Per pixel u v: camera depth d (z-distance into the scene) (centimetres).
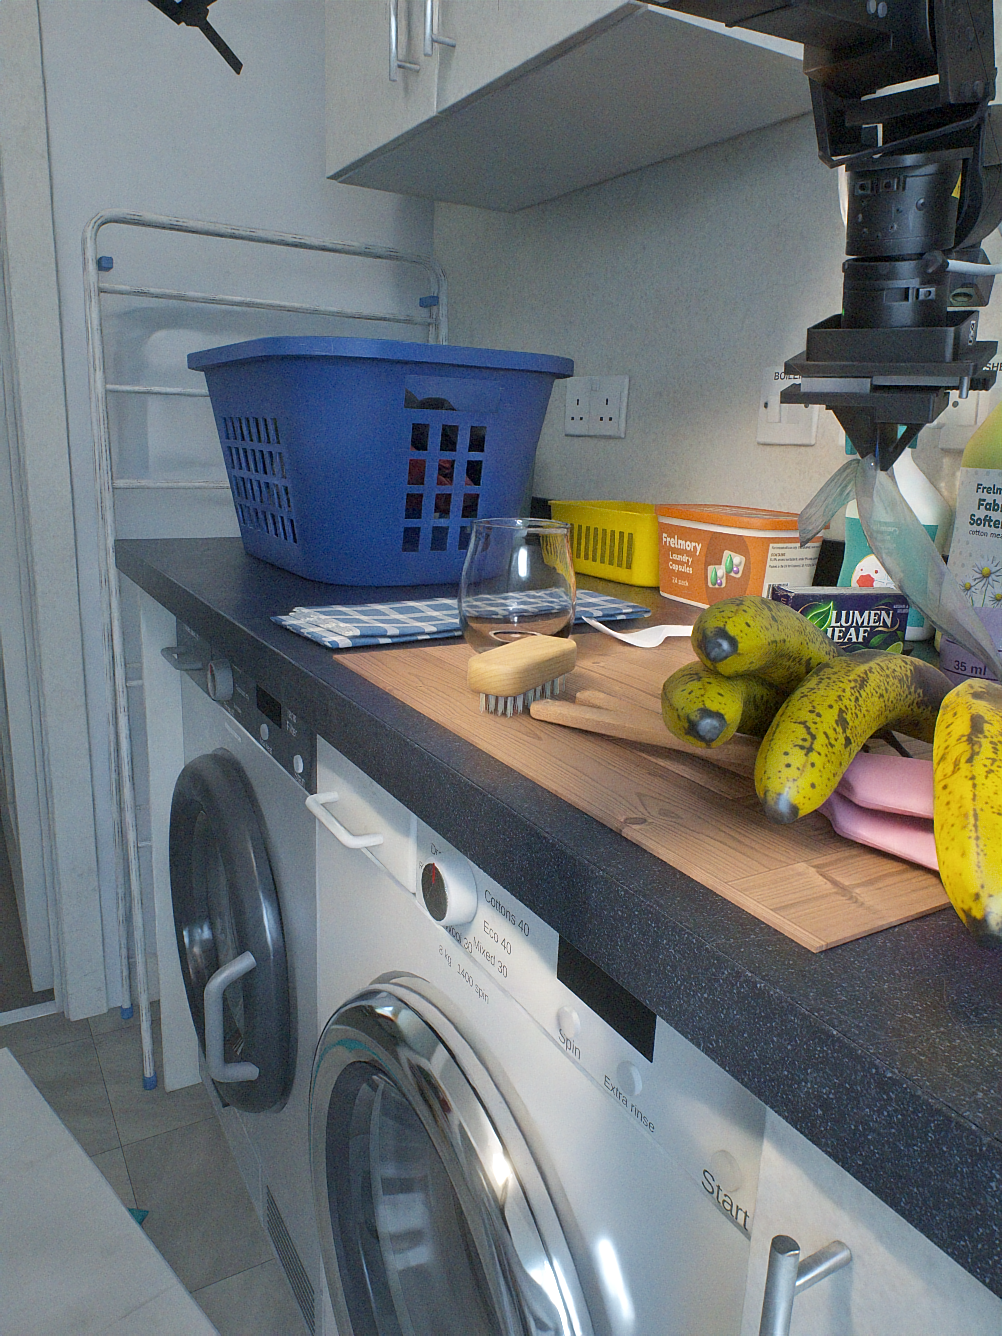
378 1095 86.5
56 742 160.9
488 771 48.0
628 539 108.9
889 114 50.6
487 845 45.1
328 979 92.9
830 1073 27.9
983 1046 27.3
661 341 124.3
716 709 39.0
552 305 144.9
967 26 47.2
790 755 38.4
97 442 143.9
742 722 47.5
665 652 75.2
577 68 90.8
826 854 39.1
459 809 47.4
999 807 31.9
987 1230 23.8
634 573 109.4
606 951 37.3
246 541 123.2
